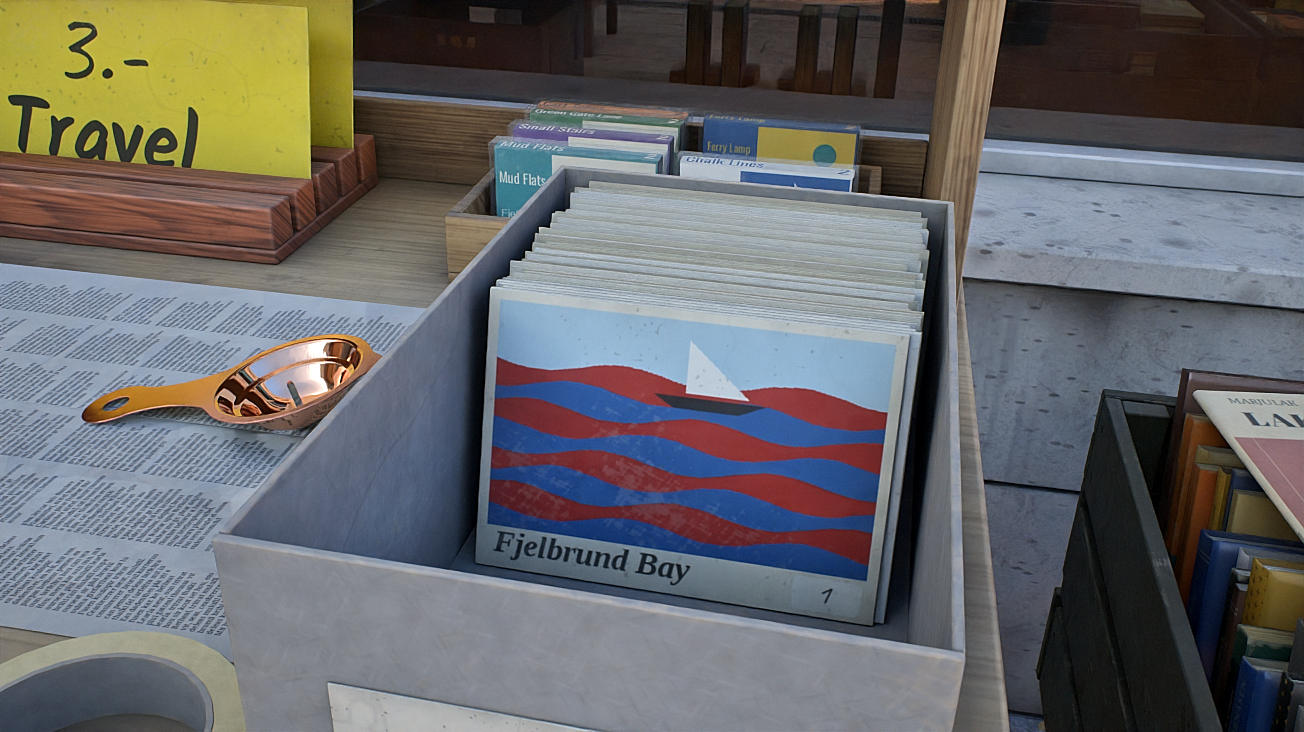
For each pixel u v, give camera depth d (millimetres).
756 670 275
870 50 1943
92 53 783
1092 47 2004
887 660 265
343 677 306
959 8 645
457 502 465
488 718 300
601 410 446
